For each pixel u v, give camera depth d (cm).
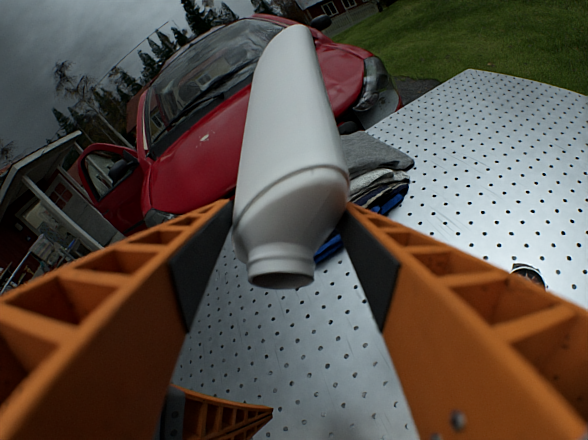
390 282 5.3
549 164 24.1
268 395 26.1
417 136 45.3
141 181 166.9
